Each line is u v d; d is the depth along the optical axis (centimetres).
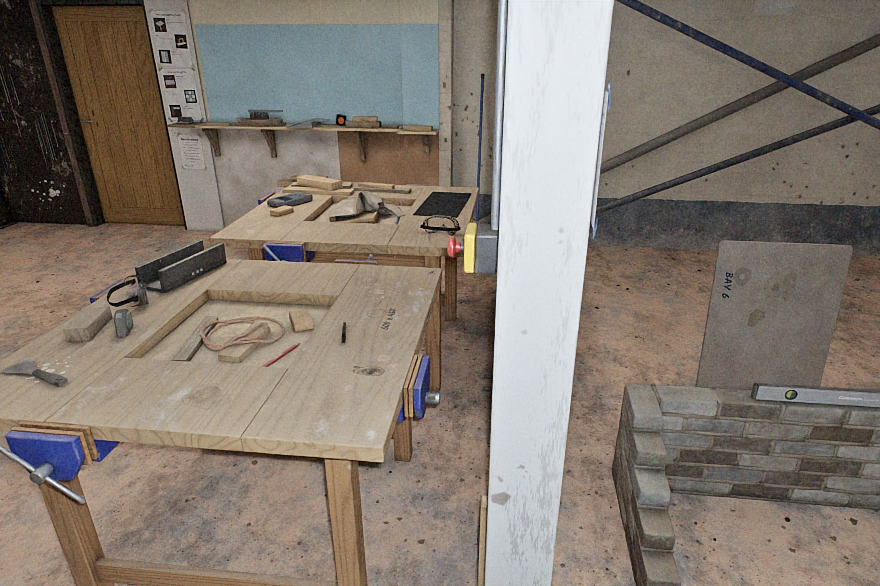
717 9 427.1
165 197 551.9
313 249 263.8
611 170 483.3
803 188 471.5
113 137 533.3
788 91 443.8
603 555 206.9
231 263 237.6
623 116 464.9
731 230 492.1
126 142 533.8
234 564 203.2
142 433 138.5
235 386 154.6
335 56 470.4
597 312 387.8
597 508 227.4
